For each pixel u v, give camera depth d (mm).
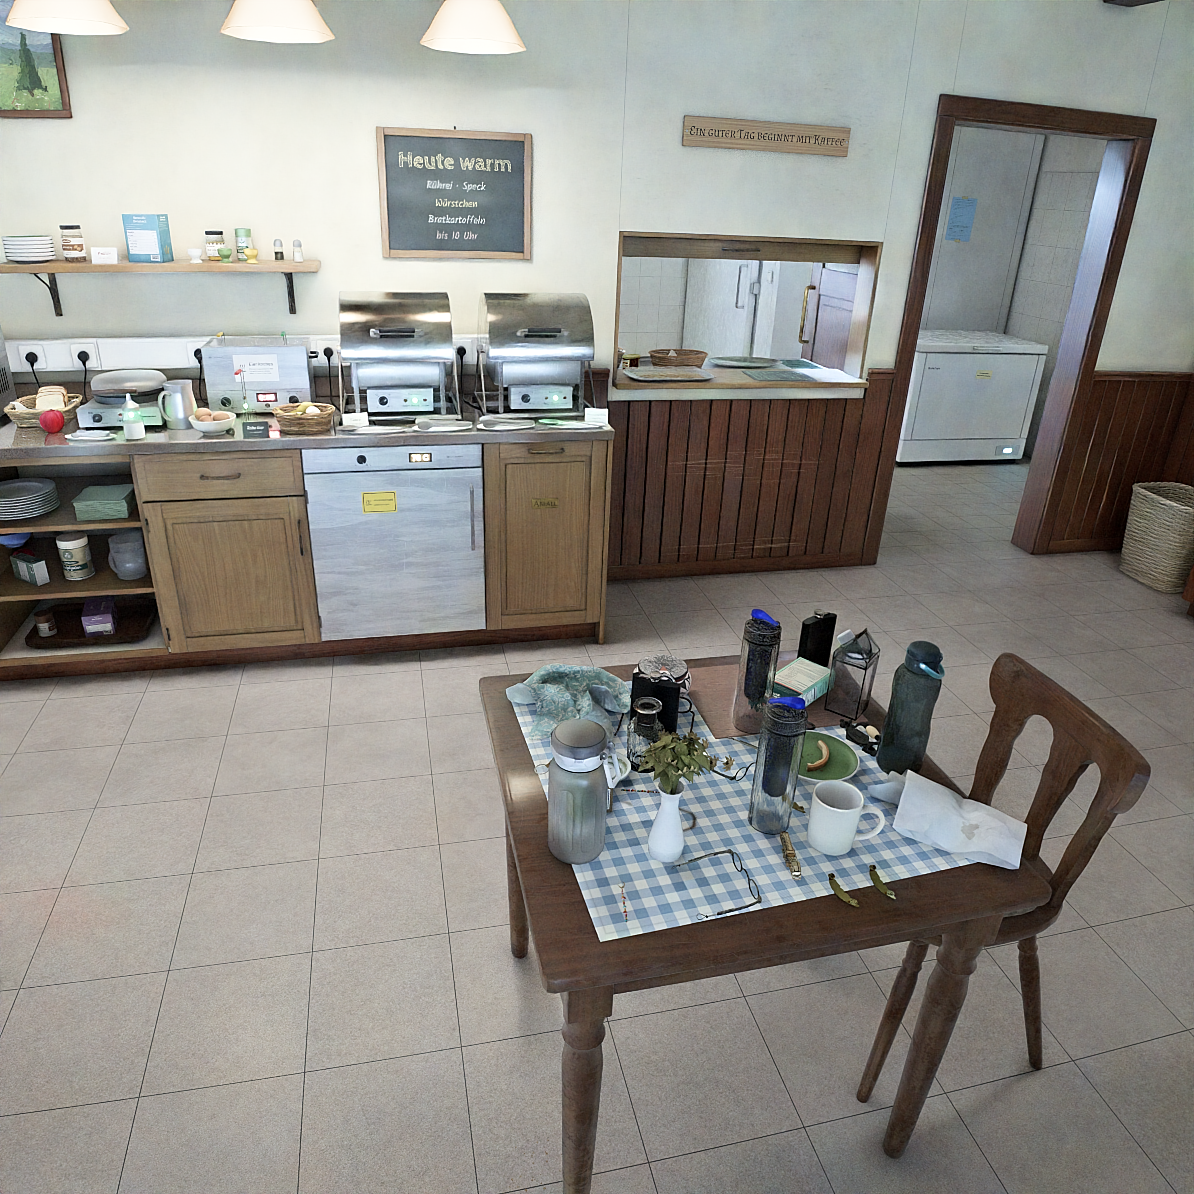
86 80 2824
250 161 3047
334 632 3212
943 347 5746
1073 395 4275
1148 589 4284
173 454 2831
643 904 1254
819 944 1218
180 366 3228
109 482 3284
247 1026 1868
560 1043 1870
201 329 3246
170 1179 1558
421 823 2505
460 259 3359
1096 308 4089
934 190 3653
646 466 3904
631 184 3385
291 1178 1576
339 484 2981
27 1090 1696
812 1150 1668
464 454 3039
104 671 3166
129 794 2557
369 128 3091
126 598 3477
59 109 2829
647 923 1221
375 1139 1654
